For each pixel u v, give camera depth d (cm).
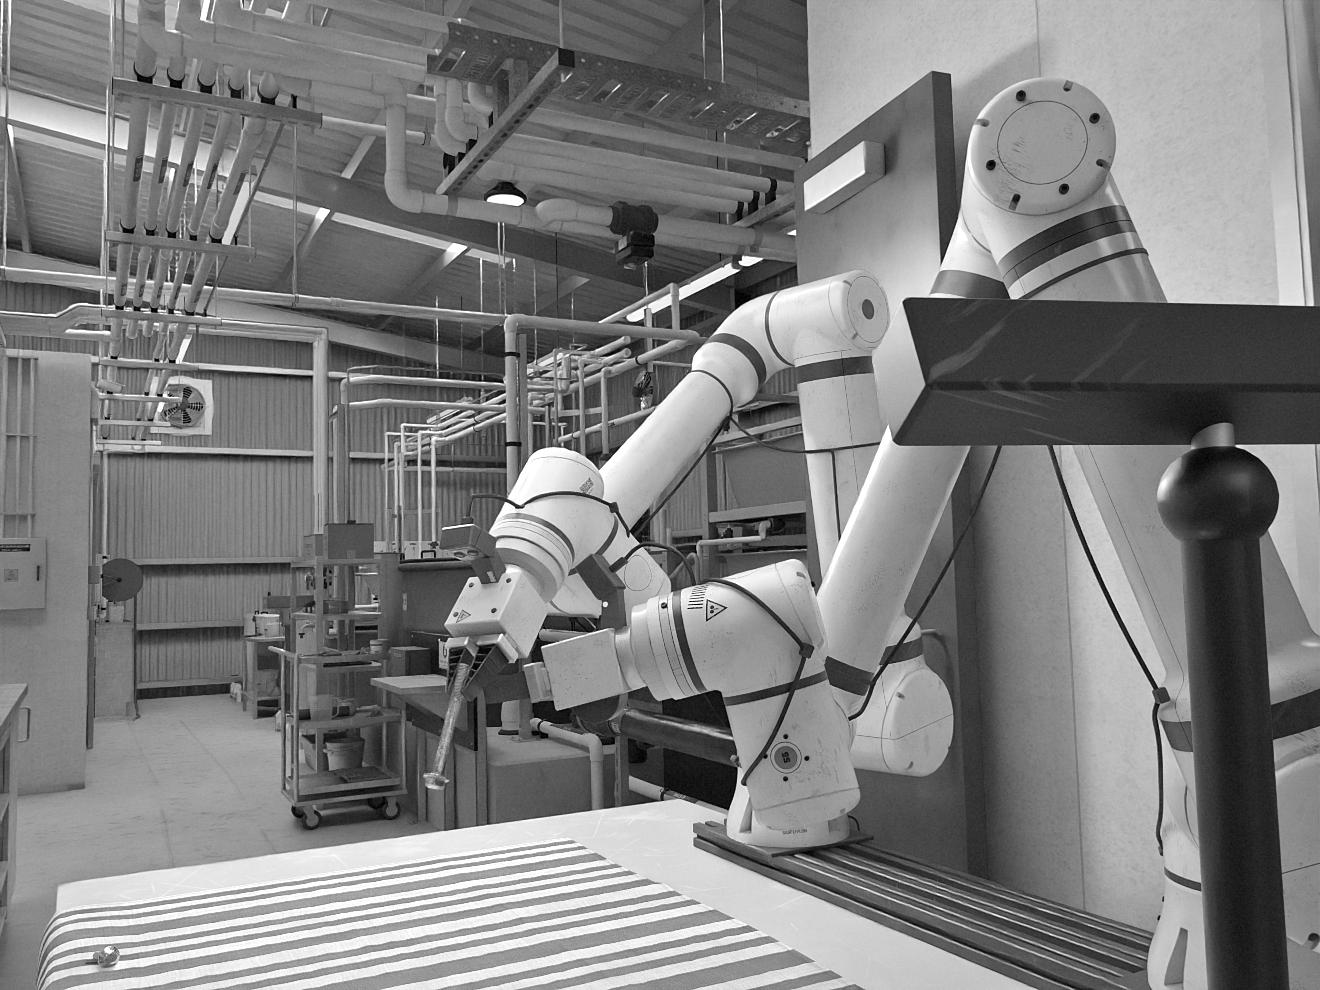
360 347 1335.7
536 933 143.3
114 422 1015.8
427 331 1396.5
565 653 102.2
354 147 870.7
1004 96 92.1
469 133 320.6
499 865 178.2
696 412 156.8
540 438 1486.9
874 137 198.2
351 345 1330.3
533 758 487.1
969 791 173.3
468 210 342.0
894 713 154.1
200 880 174.2
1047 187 90.8
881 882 149.5
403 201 332.3
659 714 390.4
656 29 660.5
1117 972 114.3
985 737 184.3
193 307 624.6
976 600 186.6
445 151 331.1
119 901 163.5
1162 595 89.9
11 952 377.7
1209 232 148.6
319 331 736.1
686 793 466.6
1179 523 27.2
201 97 348.1
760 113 325.0
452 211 340.1
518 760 482.9
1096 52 165.7
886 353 27.0
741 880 166.4
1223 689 26.5
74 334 692.3
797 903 154.2
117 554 1233.7
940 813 178.8
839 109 222.8
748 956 132.9
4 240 615.1
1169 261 154.0
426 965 132.6
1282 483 139.0
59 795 666.0
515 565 116.5
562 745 522.9
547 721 548.9
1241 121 144.6
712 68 698.2
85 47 751.5
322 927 148.3
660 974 127.6
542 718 597.0
